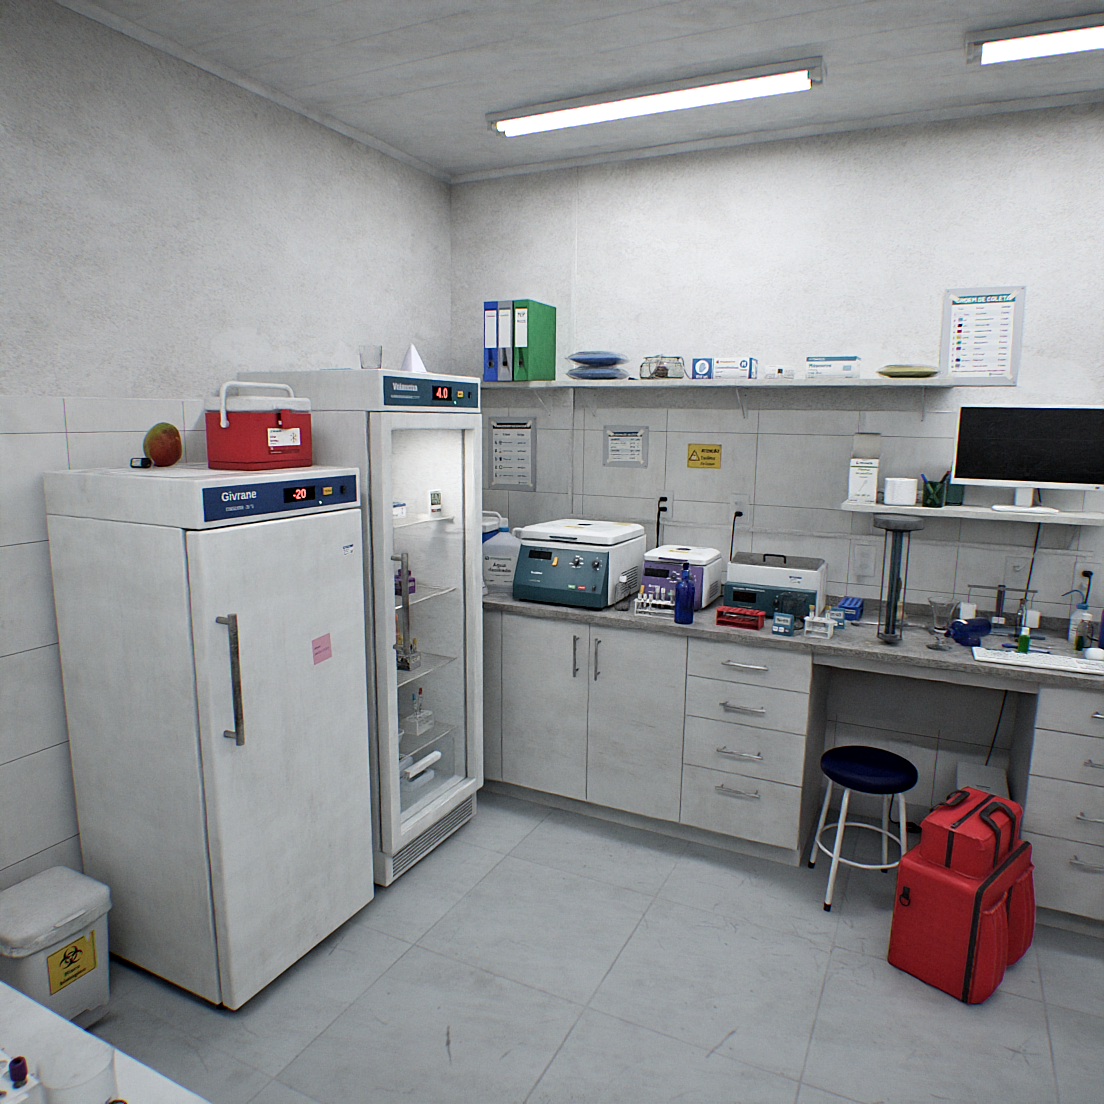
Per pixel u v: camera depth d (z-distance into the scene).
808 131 3.062
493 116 2.968
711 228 3.291
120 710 2.136
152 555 1.980
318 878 2.380
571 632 3.164
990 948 2.195
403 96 2.820
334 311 3.173
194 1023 2.141
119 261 2.333
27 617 2.180
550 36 2.358
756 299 3.254
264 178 2.792
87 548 2.096
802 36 2.325
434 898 2.742
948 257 2.924
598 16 2.233
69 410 2.238
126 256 2.351
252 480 2.029
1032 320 2.834
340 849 2.462
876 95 2.740
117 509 2.016
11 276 2.062
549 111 2.879
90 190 2.231
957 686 3.084
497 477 3.919
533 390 3.574
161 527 1.950
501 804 3.426
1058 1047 2.078
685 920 2.636
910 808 3.271
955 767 3.175
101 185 2.259
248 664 2.064
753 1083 1.972
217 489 1.930
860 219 3.037
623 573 3.284
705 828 3.031
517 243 3.691
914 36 2.302
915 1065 2.026
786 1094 1.938
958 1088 1.951
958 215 2.888
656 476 3.558
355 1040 2.098
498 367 3.511
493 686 3.369
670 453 3.513
